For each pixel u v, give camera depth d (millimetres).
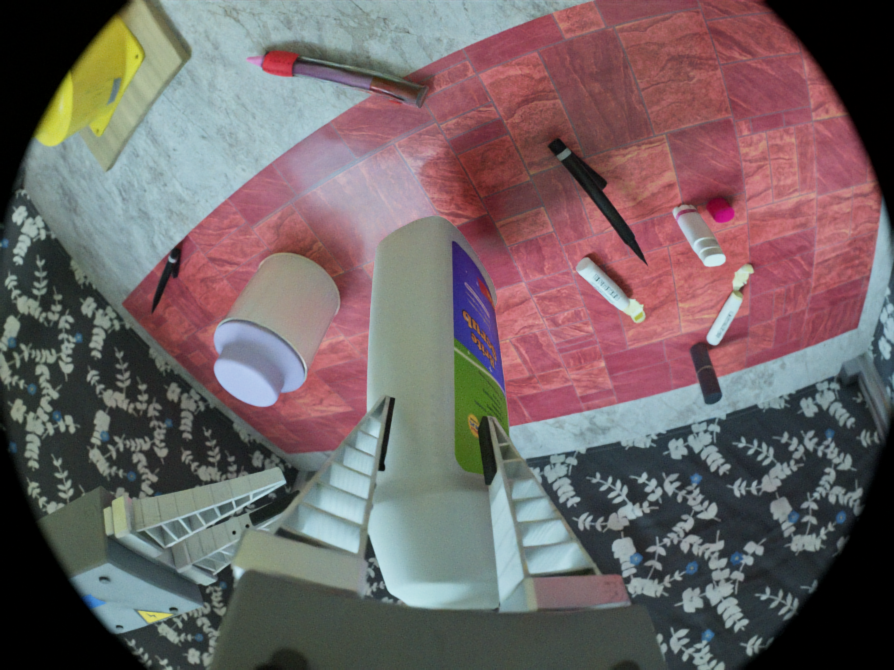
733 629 265
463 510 129
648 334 391
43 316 379
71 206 365
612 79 229
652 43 201
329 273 396
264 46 237
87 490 382
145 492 478
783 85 184
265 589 51
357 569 72
